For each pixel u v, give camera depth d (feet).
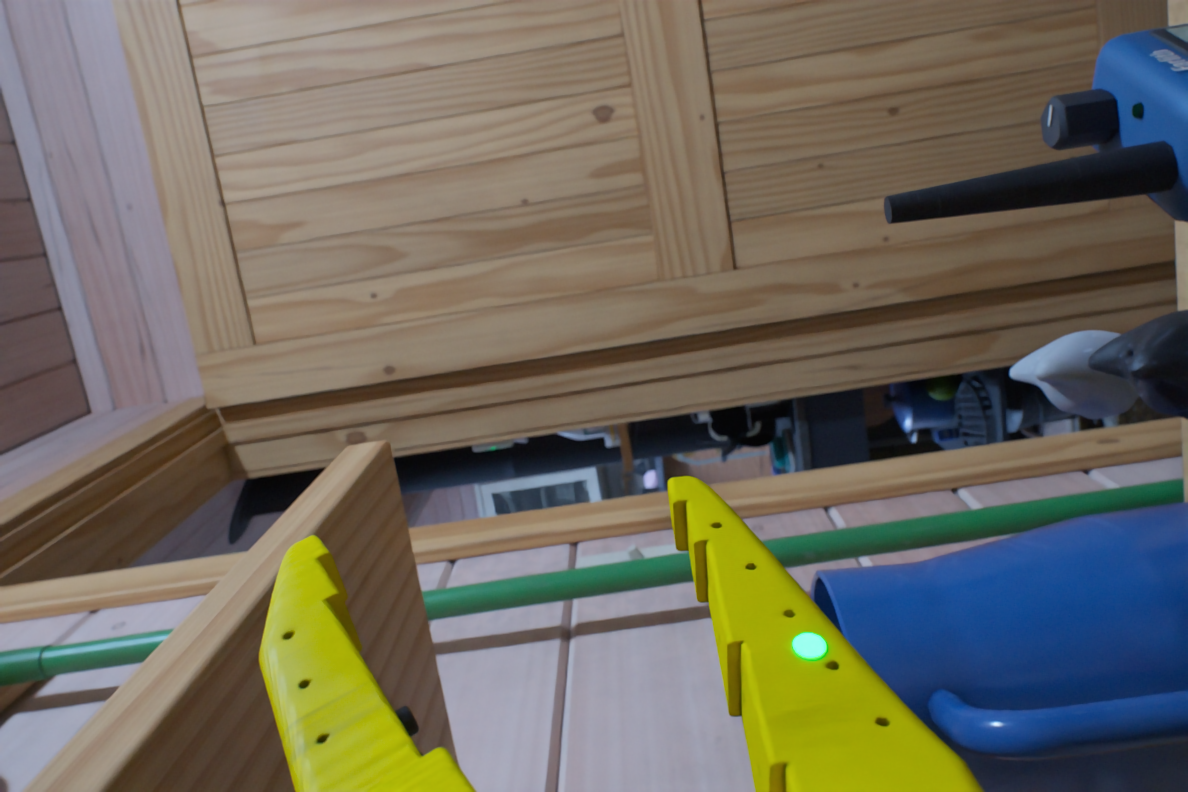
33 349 6.732
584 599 2.695
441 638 2.600
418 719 1.452
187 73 6.043
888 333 6.322
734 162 6.072
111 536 5.111
